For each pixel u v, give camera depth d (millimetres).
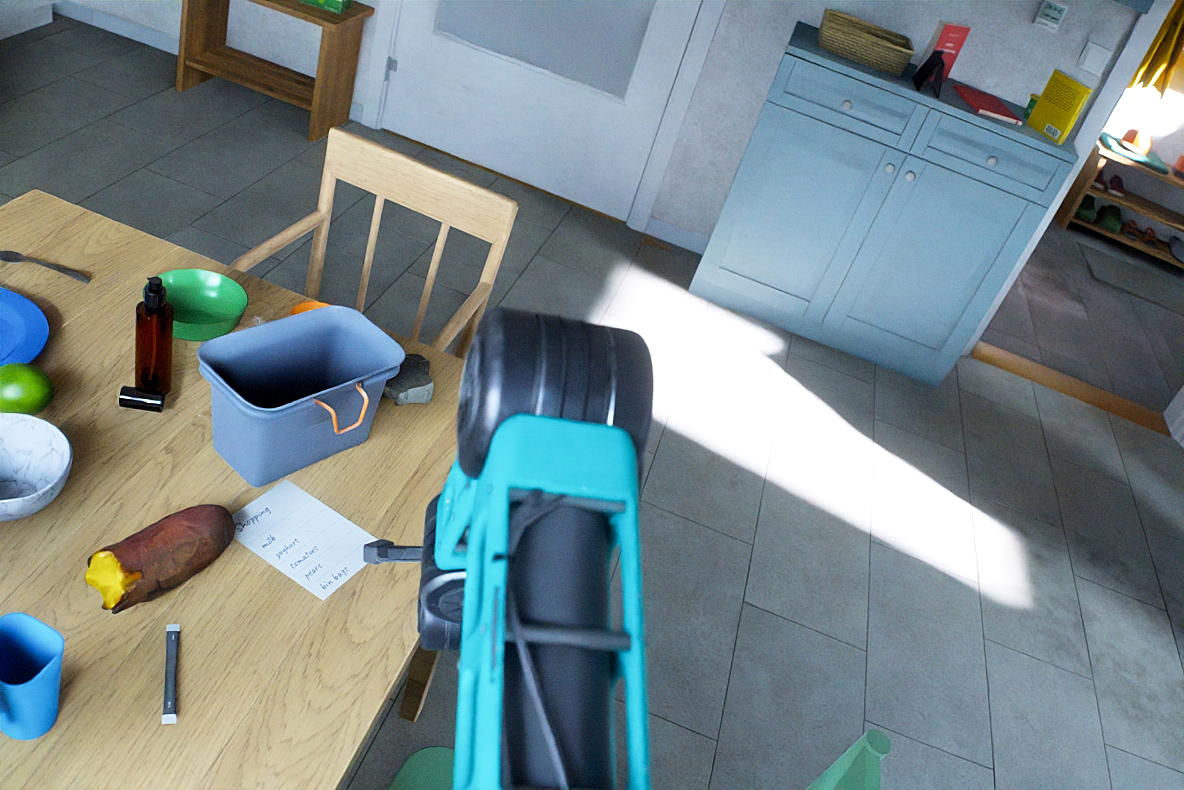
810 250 3131
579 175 3588
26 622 782
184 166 3089
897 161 2914
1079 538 2822
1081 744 2164
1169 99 4890
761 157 3014
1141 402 3674
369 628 990
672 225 3588
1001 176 2856
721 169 3438
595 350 522
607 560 534
